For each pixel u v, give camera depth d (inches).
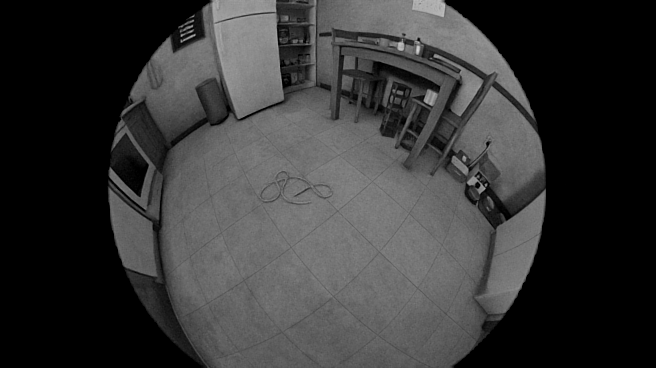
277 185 31.87
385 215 28.70
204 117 52.37
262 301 18.05
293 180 33.32
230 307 16.05
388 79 44.51
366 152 39.91
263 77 43.64
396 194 31.84
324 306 18.49
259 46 31.81
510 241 12.71
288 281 20.81
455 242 24.00
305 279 21.24
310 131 45.21
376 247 24.79
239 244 23.82
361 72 41.49
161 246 18.89
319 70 67.49
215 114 48.13
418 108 43.04
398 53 18.59
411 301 17.94
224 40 21.29
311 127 46.71
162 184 30.86
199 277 17.98
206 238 23.39
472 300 14.07
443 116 23.93
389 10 19.71
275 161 36.86
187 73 28.96
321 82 73.27
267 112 54.96
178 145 45.25
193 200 28.55
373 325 15.98
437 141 43.87
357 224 27.53
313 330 15.65
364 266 22.74
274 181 32.54
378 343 13.49
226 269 20.44
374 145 42.09
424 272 21.07
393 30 26.50
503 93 11.63
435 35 17.75
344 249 24.63
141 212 14.86
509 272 8.10
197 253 20.96
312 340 14.38
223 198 29.63
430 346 10.34
